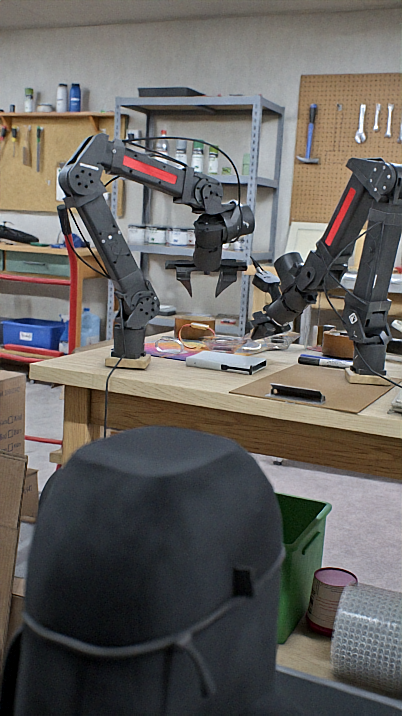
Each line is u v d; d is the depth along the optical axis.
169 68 4.845
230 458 0.661
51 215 5.341
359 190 1.465
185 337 1.913
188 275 1.614
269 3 4.299
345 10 4.350
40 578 0.579
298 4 4.286
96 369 1.487
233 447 0.681
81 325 5.041
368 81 4.341
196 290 4.965
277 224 4.689
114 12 4.677
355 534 2.839
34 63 5.240
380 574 2.519
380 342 1.509
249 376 1.505
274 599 0.720
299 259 1.648
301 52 4.497
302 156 4.548
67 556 0.570
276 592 0.726
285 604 1.590
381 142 4.355
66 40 5.118
